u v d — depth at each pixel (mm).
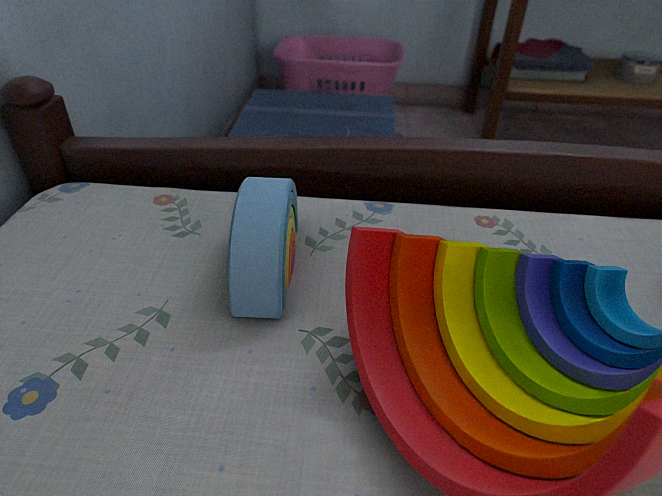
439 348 419
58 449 364
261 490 344
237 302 463
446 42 2145
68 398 400
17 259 539
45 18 773
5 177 710
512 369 405
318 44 2136
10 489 340
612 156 650
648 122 2212
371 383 382
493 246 579
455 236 590
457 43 2144
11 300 486
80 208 621
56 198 640
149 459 360
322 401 403
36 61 759
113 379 415
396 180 694
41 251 551
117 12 992
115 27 988
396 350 413
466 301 439
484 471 317
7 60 698
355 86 2032
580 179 669
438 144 671
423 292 432
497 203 703
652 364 350
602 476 224
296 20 2143
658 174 654
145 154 703
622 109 2246
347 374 425
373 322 414
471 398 389
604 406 338
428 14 2083
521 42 1961
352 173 693
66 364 425
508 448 323
